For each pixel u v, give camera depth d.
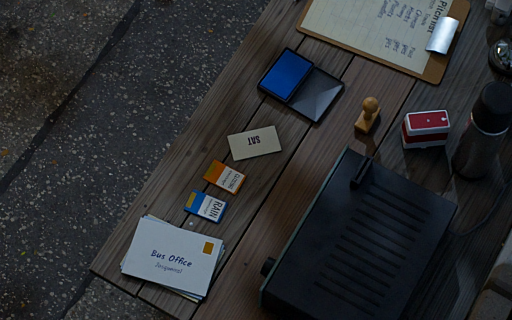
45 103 2.983
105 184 2.877
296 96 2.137
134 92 3.007
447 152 2.096
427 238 1.907
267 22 2.218
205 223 2.013
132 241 1.982
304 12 2.227
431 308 1.952
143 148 2.929
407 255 1.891
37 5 3.129
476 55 2.199
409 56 2.186
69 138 2.936
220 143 2.089
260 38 2.199
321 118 2.120
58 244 2.796
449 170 2.079
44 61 3.044
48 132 2.941
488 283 2.702
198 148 2.082
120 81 3.021
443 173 2.075
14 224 2.817
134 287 1.951
